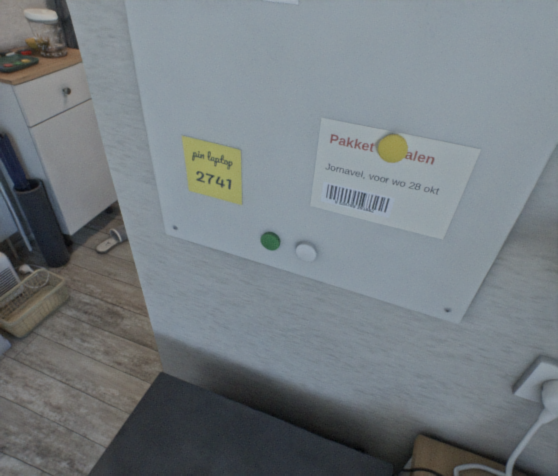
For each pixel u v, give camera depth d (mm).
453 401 589
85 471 1239
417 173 380
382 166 389
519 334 468
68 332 1638
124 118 490
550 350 466
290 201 457
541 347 468
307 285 552
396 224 423
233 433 629
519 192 356
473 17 291
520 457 613
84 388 1454
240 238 527
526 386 501
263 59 369
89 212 1984
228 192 483
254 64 375
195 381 874
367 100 357
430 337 525
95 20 421
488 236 394
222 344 736
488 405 566
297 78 368
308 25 337
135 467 582
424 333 525
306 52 351
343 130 381
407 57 324
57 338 1612
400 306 511
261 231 504
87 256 1991
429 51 315
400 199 404
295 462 601
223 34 368
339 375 656
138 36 401
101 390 1452
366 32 324
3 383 1449
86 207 1955
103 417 1376
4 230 1797
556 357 469
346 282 504
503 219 377
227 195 487
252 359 729
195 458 597
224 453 605
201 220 533
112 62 446
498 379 527
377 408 674
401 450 731
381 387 633
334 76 355
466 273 430
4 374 1476
